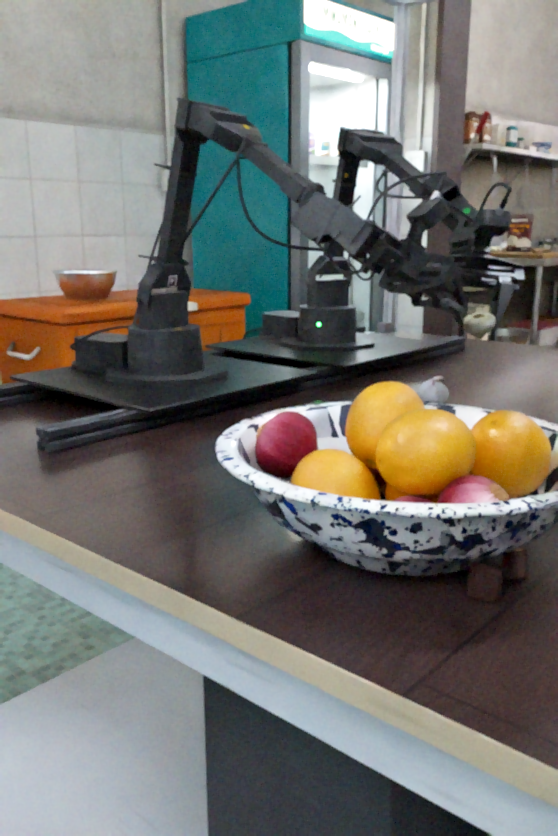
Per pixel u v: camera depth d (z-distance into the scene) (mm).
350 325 1597
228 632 577
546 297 6183
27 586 2239
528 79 5329
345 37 2846
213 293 2781
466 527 549
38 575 781
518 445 667
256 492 639
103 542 705
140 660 1436
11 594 2191
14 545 804
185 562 663
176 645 643
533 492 718
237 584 623
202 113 1092
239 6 2828
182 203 1213
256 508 790
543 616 572
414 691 480
